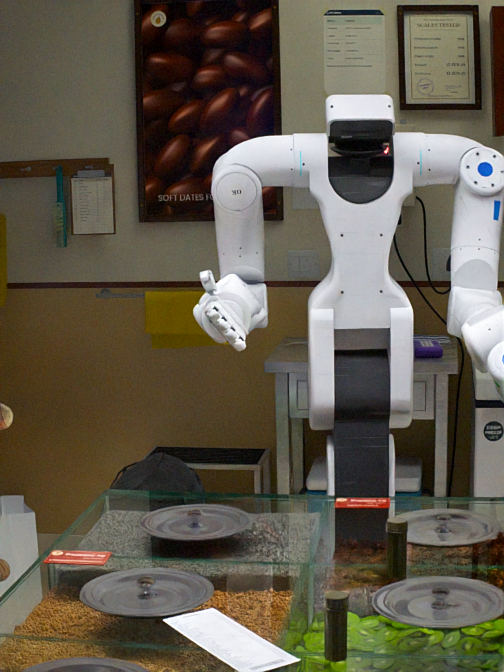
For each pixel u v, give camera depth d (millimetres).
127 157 4225
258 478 4071
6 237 4346
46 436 4445
